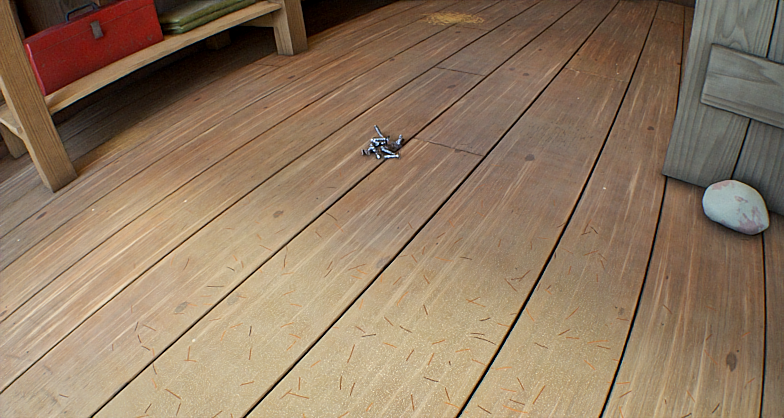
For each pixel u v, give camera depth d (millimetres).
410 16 2049
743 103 663
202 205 966
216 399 589
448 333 644
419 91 1316
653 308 622
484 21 1899
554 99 1211
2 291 802
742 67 631
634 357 563
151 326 703
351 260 785
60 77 1161
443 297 699
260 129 1226
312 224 874
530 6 2112
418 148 1056
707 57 683
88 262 852
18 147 1356
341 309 702
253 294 744
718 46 645
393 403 565
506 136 1065
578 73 1358
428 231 824
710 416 466
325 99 1337
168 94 1579
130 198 1028
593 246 746
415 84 1361
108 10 1200
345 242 824
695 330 575
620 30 1754
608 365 562
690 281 650
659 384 522
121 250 872
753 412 451
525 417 524
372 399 573
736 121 706
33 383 613
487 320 654
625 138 1018
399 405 562
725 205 705
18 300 776
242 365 633
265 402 582
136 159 1189
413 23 1940
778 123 632
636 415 495
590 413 512
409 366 608
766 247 676
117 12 1226
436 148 1048
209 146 1185
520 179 922
